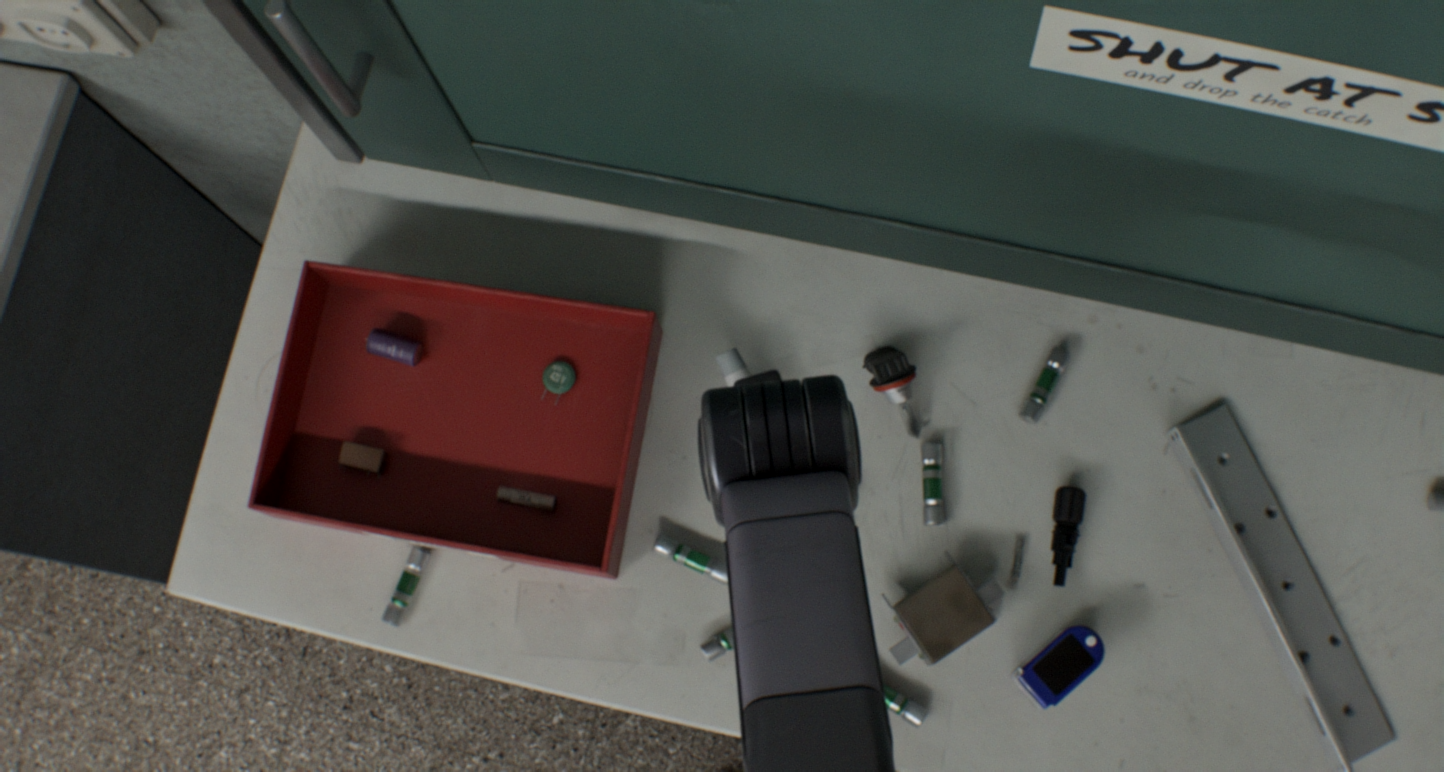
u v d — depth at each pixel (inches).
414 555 36.54
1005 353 37.44
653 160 35.07
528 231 38.90
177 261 50.96
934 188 32.66
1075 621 35.78
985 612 34.83
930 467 36.37
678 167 35.17
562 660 36.25
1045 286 37.24
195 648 73.91
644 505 37.05
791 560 20.69
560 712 72.24
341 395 37.98
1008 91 26.78
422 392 37.88
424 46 30.95
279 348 38.54
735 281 38.27
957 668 35.68
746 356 37.79
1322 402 36.67
